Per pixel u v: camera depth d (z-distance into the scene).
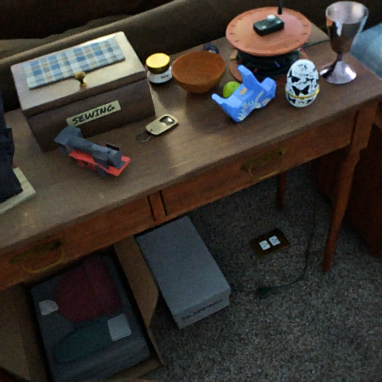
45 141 0.946
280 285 1.571
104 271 1.471
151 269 1.518
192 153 0.923
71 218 0.852
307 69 0.903
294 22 1.018
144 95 0.959
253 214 1.774
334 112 0.958
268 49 0.968
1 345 1.107
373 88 0.990
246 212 1.776
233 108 0.925
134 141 0.962
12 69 0.967
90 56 0.958
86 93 0.904
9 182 0.860
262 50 0.968
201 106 1.010
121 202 0.875
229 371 1.413
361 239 1.651
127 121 0.990
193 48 1.150
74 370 1.318
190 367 1.429
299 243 1.666
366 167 1.401
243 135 0.941
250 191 1.842
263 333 1.472
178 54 1.140
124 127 0.992
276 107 0.983
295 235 1.692
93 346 1.303
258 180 1.045
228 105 0.913
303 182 1.841
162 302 1.581
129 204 0.918
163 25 1.149
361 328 1.450
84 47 0.982
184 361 1.443
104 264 1.495
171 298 1.446
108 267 1.519
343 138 1.066
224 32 1.236
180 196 0.967
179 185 0.941
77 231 0.910
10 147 0.824
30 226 0.848
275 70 1.027
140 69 0.922
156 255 1.550
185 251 1.548
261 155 0.982
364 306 1.494
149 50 1.177
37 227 0.845
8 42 1.204
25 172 0.937
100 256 1.518
